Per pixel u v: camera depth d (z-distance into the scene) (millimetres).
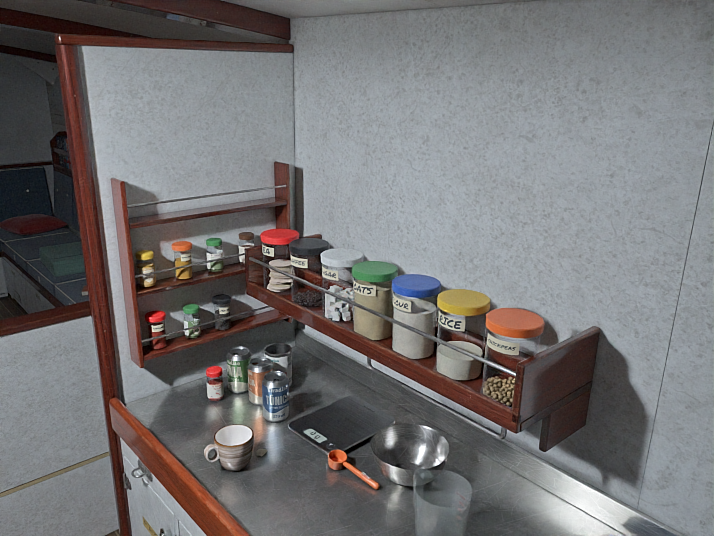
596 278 1126
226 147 1601
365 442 1447
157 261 1554
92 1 1386
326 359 1816
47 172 5281
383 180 1498
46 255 4023
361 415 1524
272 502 1244
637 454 1135
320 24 1558
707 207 961
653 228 1030
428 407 1521
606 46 1028
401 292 1197
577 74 1075
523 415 1022
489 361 1043
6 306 4645
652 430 1104
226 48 1527
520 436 1335
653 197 1019
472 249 1331
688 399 1043
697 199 969
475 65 1231
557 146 1131
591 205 1104
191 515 1253
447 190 1351
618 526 1181
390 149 1459
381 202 1519
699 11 916
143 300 1556
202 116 1536
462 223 1338
